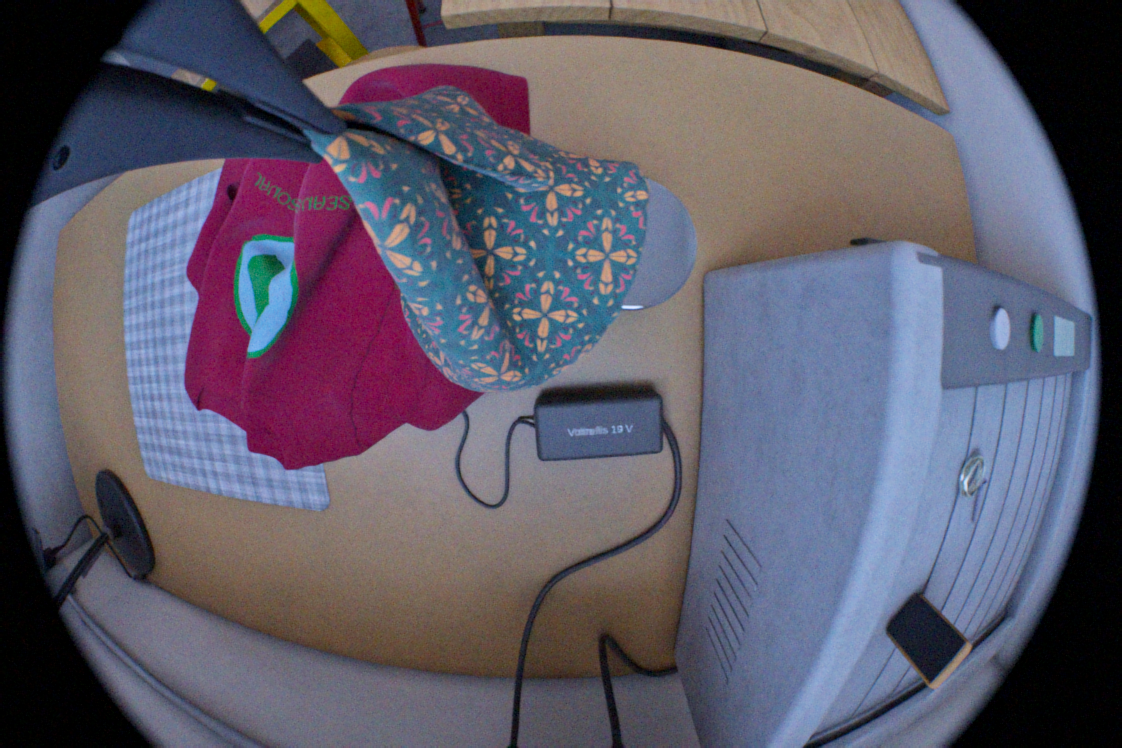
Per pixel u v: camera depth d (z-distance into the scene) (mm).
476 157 141
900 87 283
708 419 302
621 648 366
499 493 341
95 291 317
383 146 100
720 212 306
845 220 303
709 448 299
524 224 192
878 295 113
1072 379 128
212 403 328
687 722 295
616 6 278
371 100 265
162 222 305
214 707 224
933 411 104
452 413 314
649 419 304
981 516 142
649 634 363
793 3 266
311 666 351
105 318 323
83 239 304
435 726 299
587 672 372
